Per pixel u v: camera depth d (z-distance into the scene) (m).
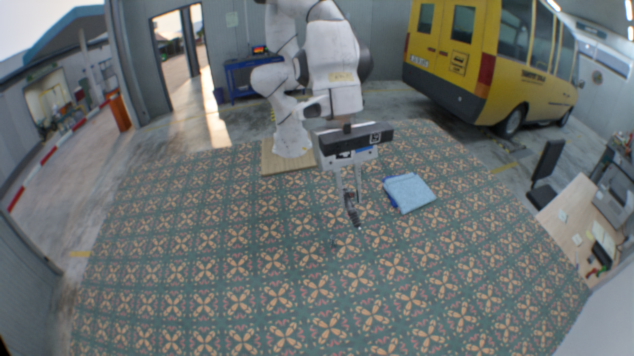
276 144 0.880
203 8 2.811
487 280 0.475
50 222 0.985
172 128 3.112
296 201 0.718
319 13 0.435
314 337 0.383
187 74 7.176
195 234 0.572
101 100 5.504
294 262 0.539
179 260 0.488
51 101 4.782
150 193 0.687
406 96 4.279
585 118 4.860
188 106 3.943
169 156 2.425
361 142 0.330
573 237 0.691
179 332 0.323
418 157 0.943
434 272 0.515
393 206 0.701
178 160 0.880
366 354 0.353
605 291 0.238
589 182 1.056
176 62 12.451
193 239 0.556
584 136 3.888
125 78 2.533
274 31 0.603
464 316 0.404
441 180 0.821
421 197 0.712
